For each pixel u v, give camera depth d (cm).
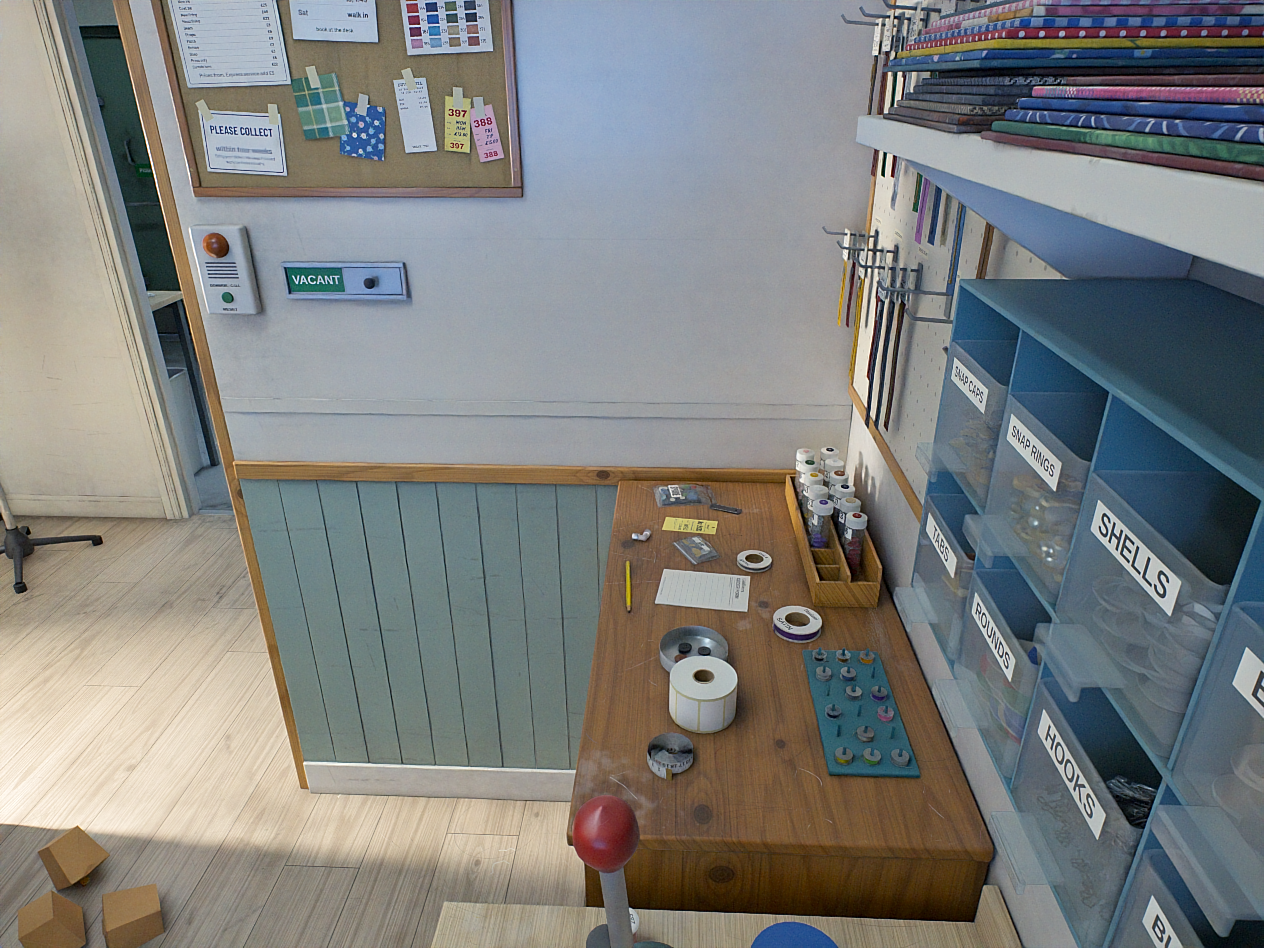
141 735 240.6
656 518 159.7
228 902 191.3
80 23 525.4
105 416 342.7
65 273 317.7
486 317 164.3
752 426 171.4
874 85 131.6
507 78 144.6
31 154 299.5
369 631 198.0
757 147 148.6
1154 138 22.4
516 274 160.4
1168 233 21.0
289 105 148.6
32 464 354.0
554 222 155.9
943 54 40.0
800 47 141.5
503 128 148.5
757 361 165.5
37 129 295.7
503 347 166.8
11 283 320.4
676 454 174.9
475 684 203.3
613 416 171.5
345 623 197.3
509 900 191.4
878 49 128.8
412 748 213.2
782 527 156.2
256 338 168.4
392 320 165.5
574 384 169.4
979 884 94.0
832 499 157.8
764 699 112.7
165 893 193.5
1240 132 19.9
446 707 206.8
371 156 151.1
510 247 158.2
